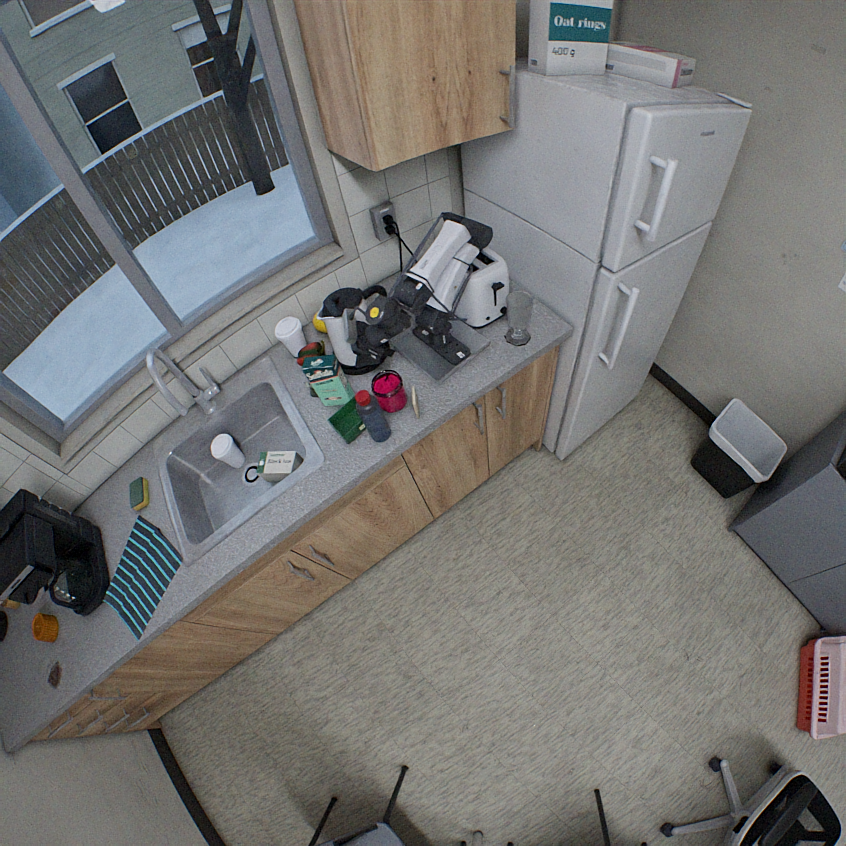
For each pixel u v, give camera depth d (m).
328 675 1.465
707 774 1.191
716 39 0.790
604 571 1.717
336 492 0.957
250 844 0.966
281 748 1.261
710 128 0.723
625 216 0.808
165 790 0.927
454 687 1.466
